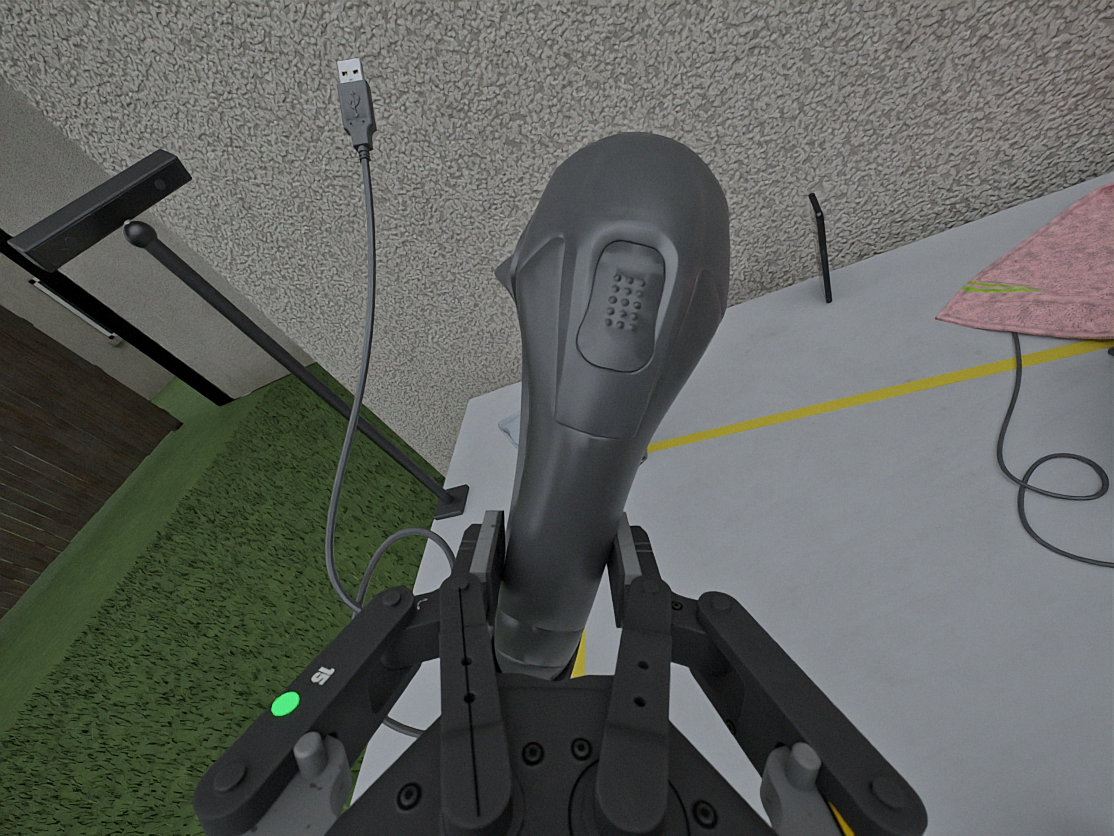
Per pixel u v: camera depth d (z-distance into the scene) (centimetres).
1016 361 51.0
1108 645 34.4
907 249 69.5
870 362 59.9
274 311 101.1
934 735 35.7
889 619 41.7
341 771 9.3
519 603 15.6
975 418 49.2
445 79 65.6
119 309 416.7
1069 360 48.5
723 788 8.5
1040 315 51.6
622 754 8.2
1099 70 57.1
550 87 64.9
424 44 62.9
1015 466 44.6
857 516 48.6
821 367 63.1
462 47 62.7
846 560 46.4
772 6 56.2
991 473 45.2
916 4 54.7
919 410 52.7
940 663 38.2
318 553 224.0
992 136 63.3
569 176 14.4
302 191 80.2
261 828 8.4
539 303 13.6
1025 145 63.6
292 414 378.0
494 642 18.0
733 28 58.1
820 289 72.9
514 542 15.5
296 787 9.0
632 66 62.1
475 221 80.7
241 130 73.9
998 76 58.6
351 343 105.6
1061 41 55.6
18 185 336.6
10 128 306.3
